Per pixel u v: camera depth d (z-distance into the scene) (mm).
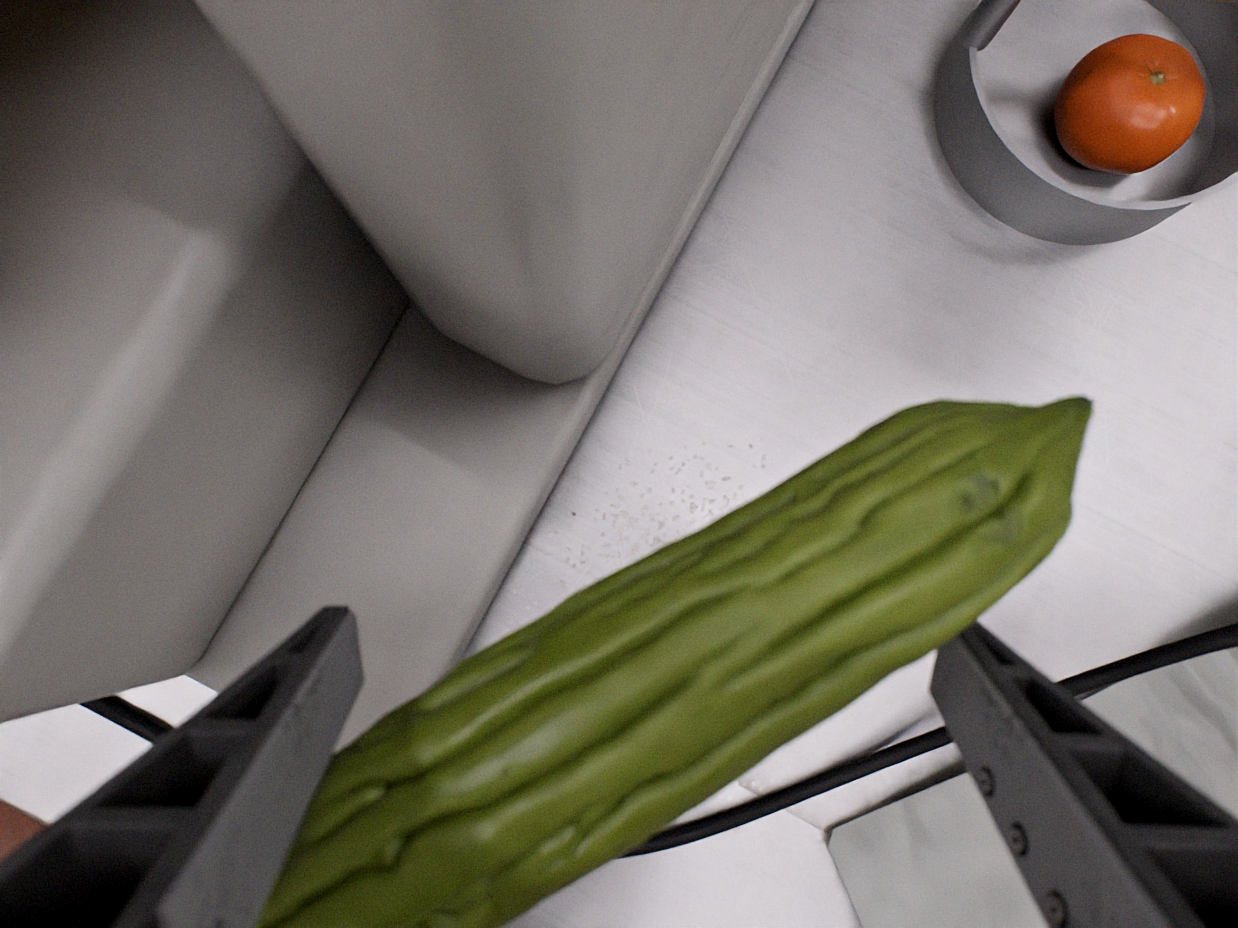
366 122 120
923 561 106
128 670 218
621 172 150
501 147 114
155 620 218
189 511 206
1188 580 325
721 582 107
